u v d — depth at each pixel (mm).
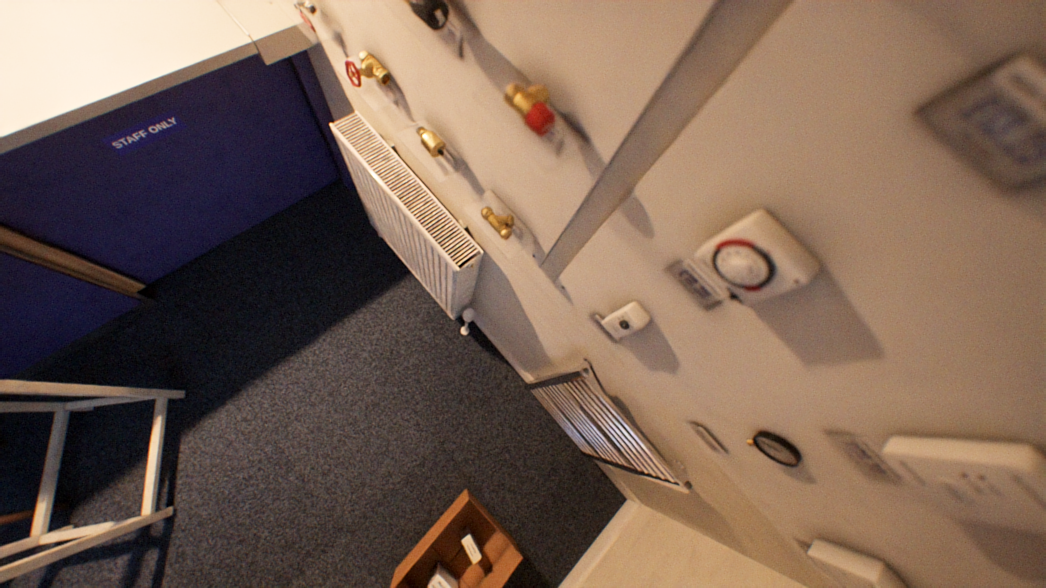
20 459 1318
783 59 275
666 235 474
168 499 1356
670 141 406
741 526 912
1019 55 198
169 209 1293
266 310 1622
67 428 1370
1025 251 242
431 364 1674
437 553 1444
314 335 1624
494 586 1322
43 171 966
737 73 303
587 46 391
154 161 1136
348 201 1852
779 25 264
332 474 1472
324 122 1427
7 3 841
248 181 1430
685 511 1173
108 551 1283
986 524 385
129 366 1466
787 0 266
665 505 1302
